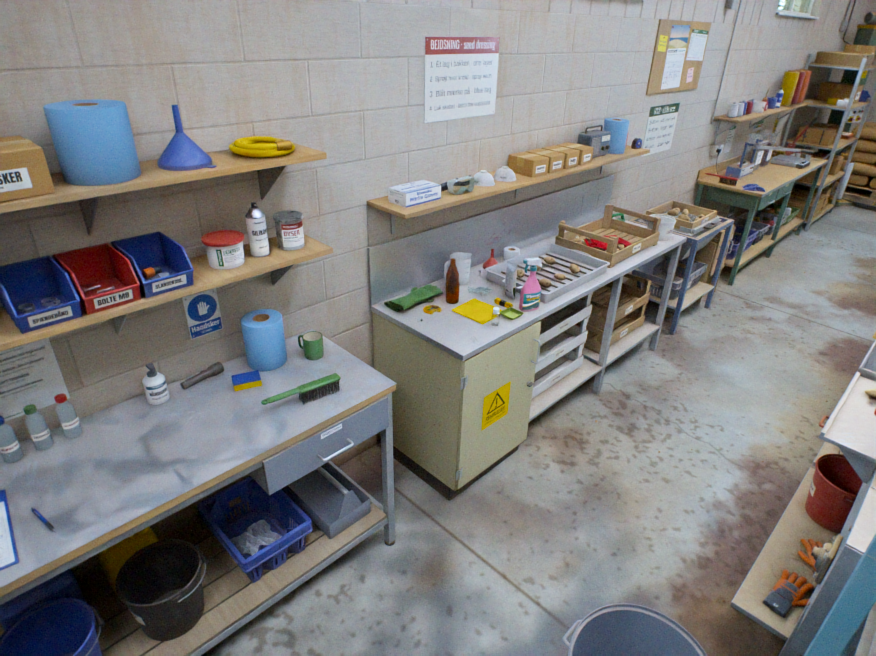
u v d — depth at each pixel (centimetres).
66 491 164.2
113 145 152.8
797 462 320.4
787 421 353.6
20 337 151.5
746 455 324.2
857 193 833.9
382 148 248.1
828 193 745.5
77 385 190.6
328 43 211.7
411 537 265.0
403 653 216.5
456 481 276.2
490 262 318.6
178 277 177.8
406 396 281.8
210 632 200.2
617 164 405.7
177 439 186.0
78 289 159.5
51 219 167.8
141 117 175.4
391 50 233.0
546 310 278.2
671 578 250.3
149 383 197.0
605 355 356.8
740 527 277.2
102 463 174.9
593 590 243.7
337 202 241.2
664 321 466.1
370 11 219.5
